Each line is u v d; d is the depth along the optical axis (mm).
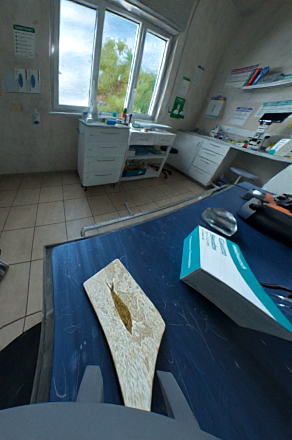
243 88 1345
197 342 134
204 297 171
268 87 1217
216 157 1555
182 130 2051
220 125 1826
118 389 109
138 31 1246
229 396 119
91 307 158
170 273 208
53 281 186
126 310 151
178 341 133
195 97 1904
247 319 141
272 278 206
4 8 774
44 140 1487
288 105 1156
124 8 1056
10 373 322
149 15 1098
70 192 1458
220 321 151
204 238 213
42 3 824
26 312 495
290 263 236
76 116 1466
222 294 151
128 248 257
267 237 288
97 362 116
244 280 148
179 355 126
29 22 864
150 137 1433
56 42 1061
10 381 316
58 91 1319
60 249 241
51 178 1686
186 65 1541
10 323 458
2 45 886
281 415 121
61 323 137
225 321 152
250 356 136
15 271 654
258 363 135
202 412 111
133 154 1564
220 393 118
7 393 308
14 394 307
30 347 350
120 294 171
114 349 119
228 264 166
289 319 168
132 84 1558
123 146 1299
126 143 1292
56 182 1613
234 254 181
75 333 131
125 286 182
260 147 1351
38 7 829
